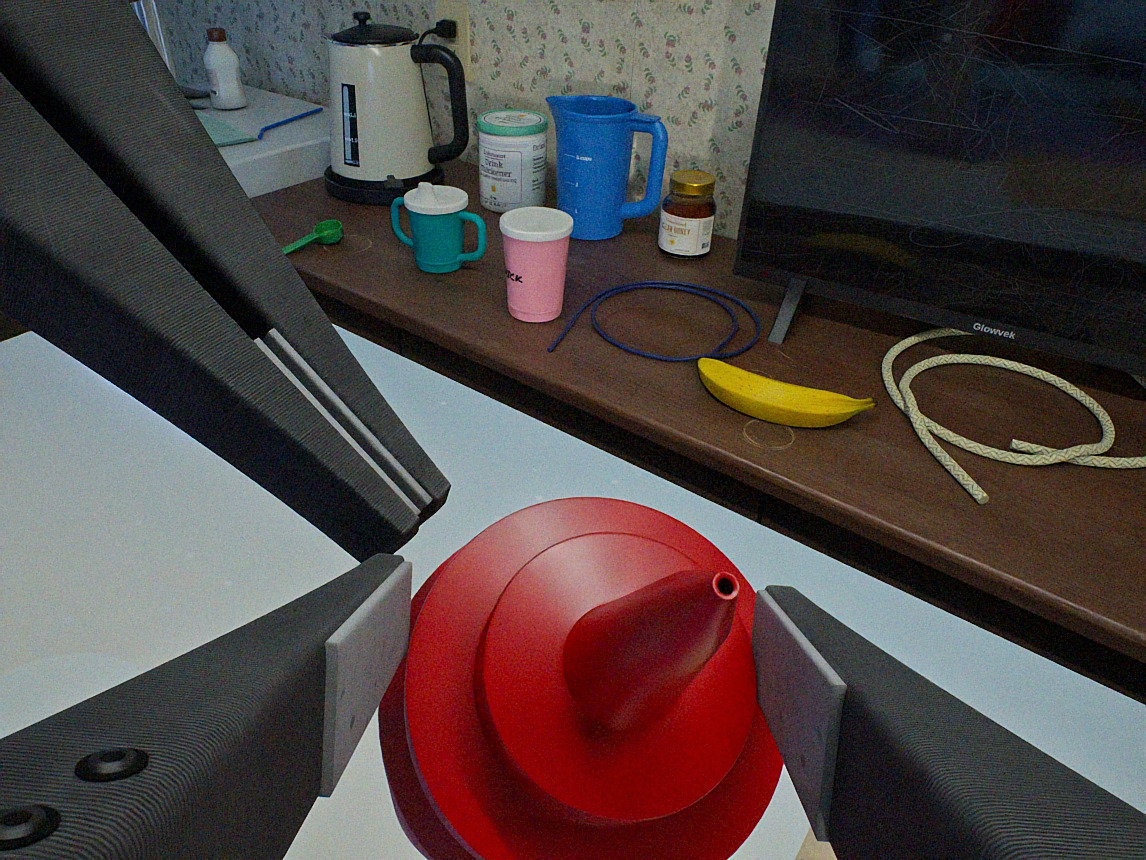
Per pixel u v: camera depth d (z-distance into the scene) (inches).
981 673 19.85
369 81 43.23
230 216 4.13
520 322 35.07
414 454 4.20
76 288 3.58
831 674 2.73
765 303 37.29
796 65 30.72
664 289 38.19
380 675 3.34
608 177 40.83
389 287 37.52
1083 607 22.36
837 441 28.49
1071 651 23.55
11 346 31.35
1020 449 28.14
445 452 26.59
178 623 20.41
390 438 4.15
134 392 3.99
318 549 22.73
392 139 44.90
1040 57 26.81
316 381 4.06
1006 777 1.98
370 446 4.11
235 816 2.01
